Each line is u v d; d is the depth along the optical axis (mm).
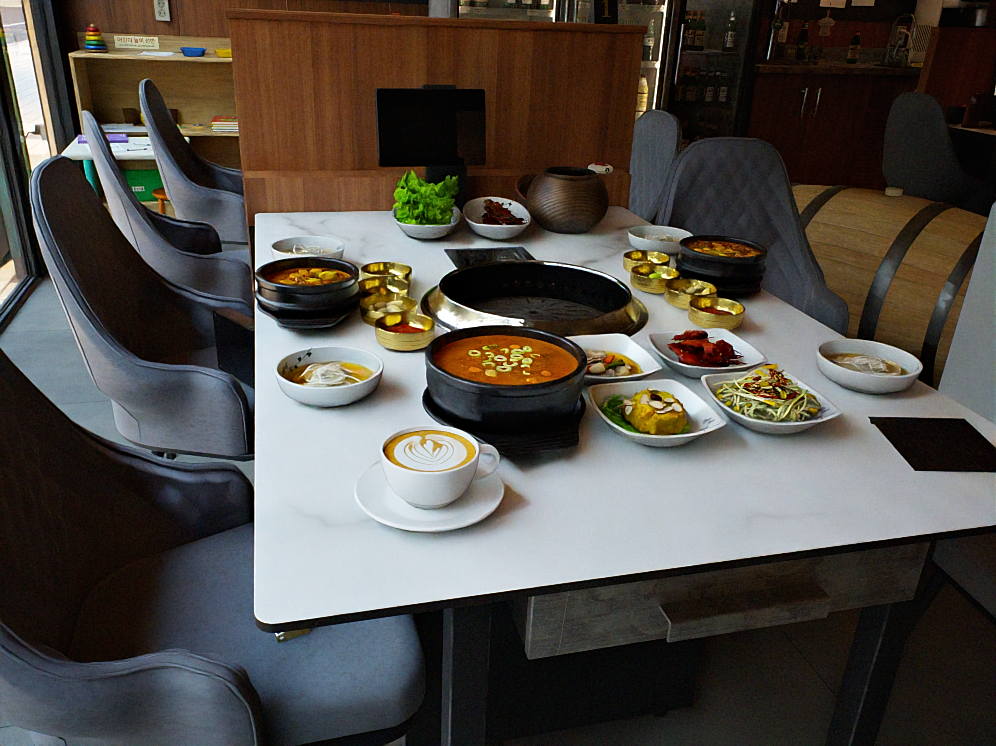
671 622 765
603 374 1091
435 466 790
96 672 822
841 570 831
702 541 793
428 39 1913
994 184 3932
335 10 4747
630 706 1467
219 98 4773
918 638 1761
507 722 1405
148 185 4603
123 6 4482
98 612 1061
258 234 1726
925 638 1762
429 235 1697
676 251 1677
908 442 984
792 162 5228
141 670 847
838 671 1662
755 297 1479
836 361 1157
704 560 766
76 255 1493
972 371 1938
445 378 917
